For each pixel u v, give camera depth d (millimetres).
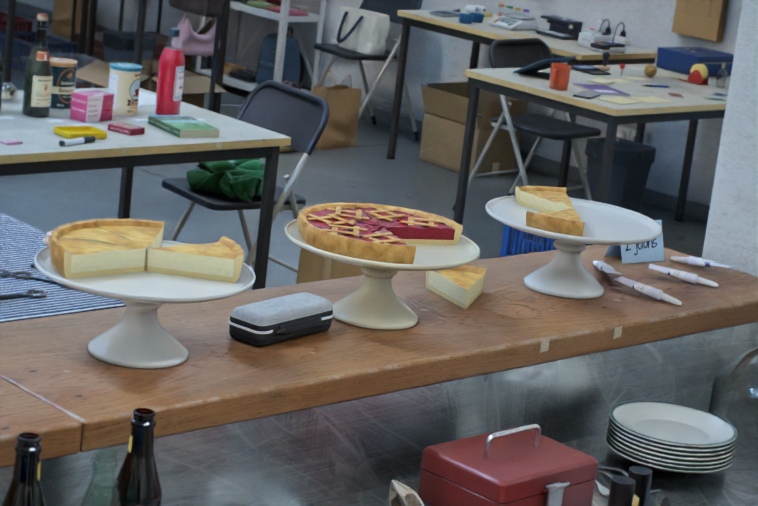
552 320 2823
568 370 2815
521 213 3005
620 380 2912
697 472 2730
